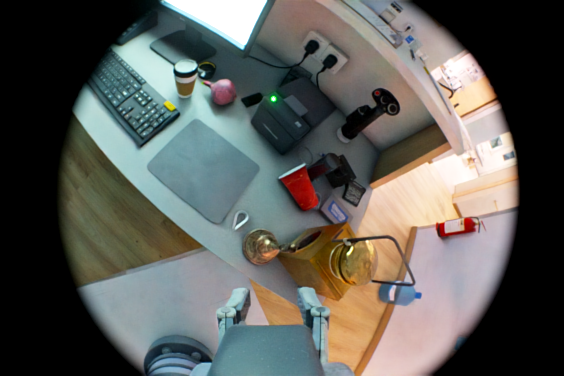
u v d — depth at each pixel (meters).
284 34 0.555
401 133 0.642
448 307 1.017
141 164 0.370
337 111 0.707
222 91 0.439
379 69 0.502
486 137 1.690
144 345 0.318
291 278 0.464
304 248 0.381
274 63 0.633
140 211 0.918
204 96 0.479
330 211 0.544
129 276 0.360
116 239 0.812
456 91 2.504
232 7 0.306
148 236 0.909
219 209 0.428
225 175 0.453
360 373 1.156
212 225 0.416
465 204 2.692
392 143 0.701
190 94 0.449
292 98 0.436
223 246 0.415
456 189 3.147
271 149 0.531
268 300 1.118
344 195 0.599
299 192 0.476
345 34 0.462
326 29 0.476
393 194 1.940
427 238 1.681
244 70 0.564
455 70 2.910
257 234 0.429
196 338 0.389
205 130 0.456
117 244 0.808
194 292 0.427
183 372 0.246
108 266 0.748
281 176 0.518
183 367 0.262
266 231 0.452
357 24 0.307
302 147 0.578
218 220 0.421
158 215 0.964
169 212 0.379
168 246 0.950
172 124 0.423
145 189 0.364
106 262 0.748
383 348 1.218
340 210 0.562
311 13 0.446
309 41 0.492
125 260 0.810
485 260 0.962
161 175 0.384
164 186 0.386
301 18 0.476
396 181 2.031
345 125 0.625
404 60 0.331
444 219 2.545
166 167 0.393
